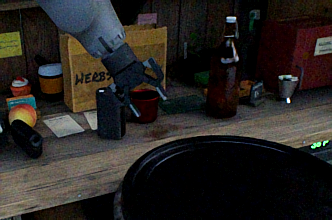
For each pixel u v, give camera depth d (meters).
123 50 0.950
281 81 1.283
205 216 0.687
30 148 1.045
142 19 1.584
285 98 1.308
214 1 1.651
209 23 1.686
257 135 1.121
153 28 1.288
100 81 1.315
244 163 0.828
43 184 0.961
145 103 1.189
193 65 1.483
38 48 1.502
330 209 0.686
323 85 1.400
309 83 1.369
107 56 0.954
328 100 1.306
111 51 0.948
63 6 0.877
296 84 1.278
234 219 0.676
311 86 1.378
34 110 1.213
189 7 1.627
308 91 1.380
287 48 1.319
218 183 0.770
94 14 0.887
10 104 1.271
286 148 0.852
